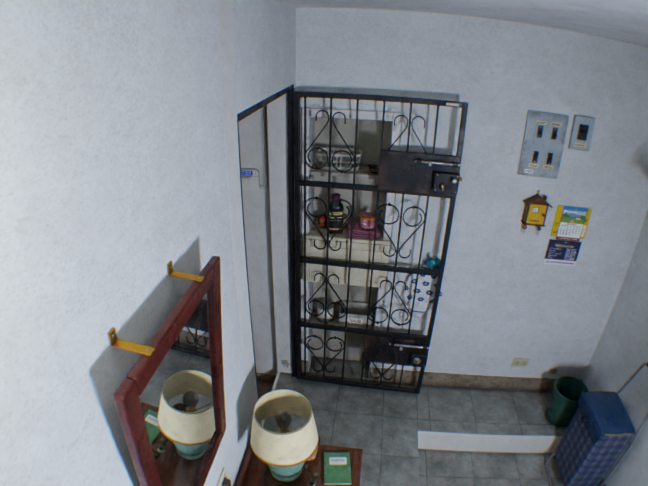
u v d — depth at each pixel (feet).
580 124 6.247
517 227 7.343
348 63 6.511
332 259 8.043
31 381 1.619
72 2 1.613
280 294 8.654
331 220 7.844
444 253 7.376
